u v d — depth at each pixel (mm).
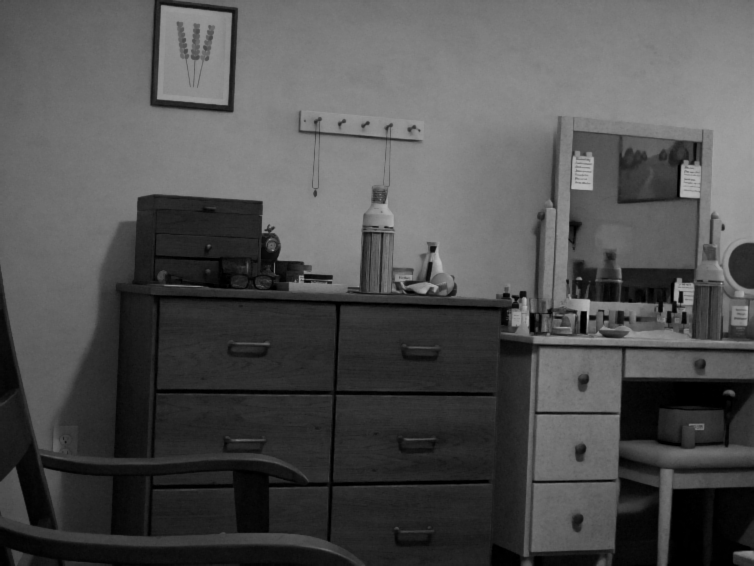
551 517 3772
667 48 4420
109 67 3766
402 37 4082
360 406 3540
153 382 3360
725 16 4499
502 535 3888
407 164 4094
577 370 3795
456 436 3641
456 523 3645
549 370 3763
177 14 3825
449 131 4143
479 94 4178
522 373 3811
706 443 3956
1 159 3665
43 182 3706
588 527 3815
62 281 3728
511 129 4219
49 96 3708
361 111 4038
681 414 3910
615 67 4350
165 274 3442
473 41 4167
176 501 3367
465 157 4164
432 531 3582
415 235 4107
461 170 4159
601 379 3823
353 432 3534
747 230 4544
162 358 3349
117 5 3771
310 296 3470
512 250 4227
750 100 4540
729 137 4512
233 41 3879
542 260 4167
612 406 3837
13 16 3670
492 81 4193
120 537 1320
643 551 4405
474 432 3660
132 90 3790
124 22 3779
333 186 4010
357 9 4029
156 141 3817
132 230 3796
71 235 3735
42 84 3701
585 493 3810
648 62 4394
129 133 3789
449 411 3632
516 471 3822
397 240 4086
